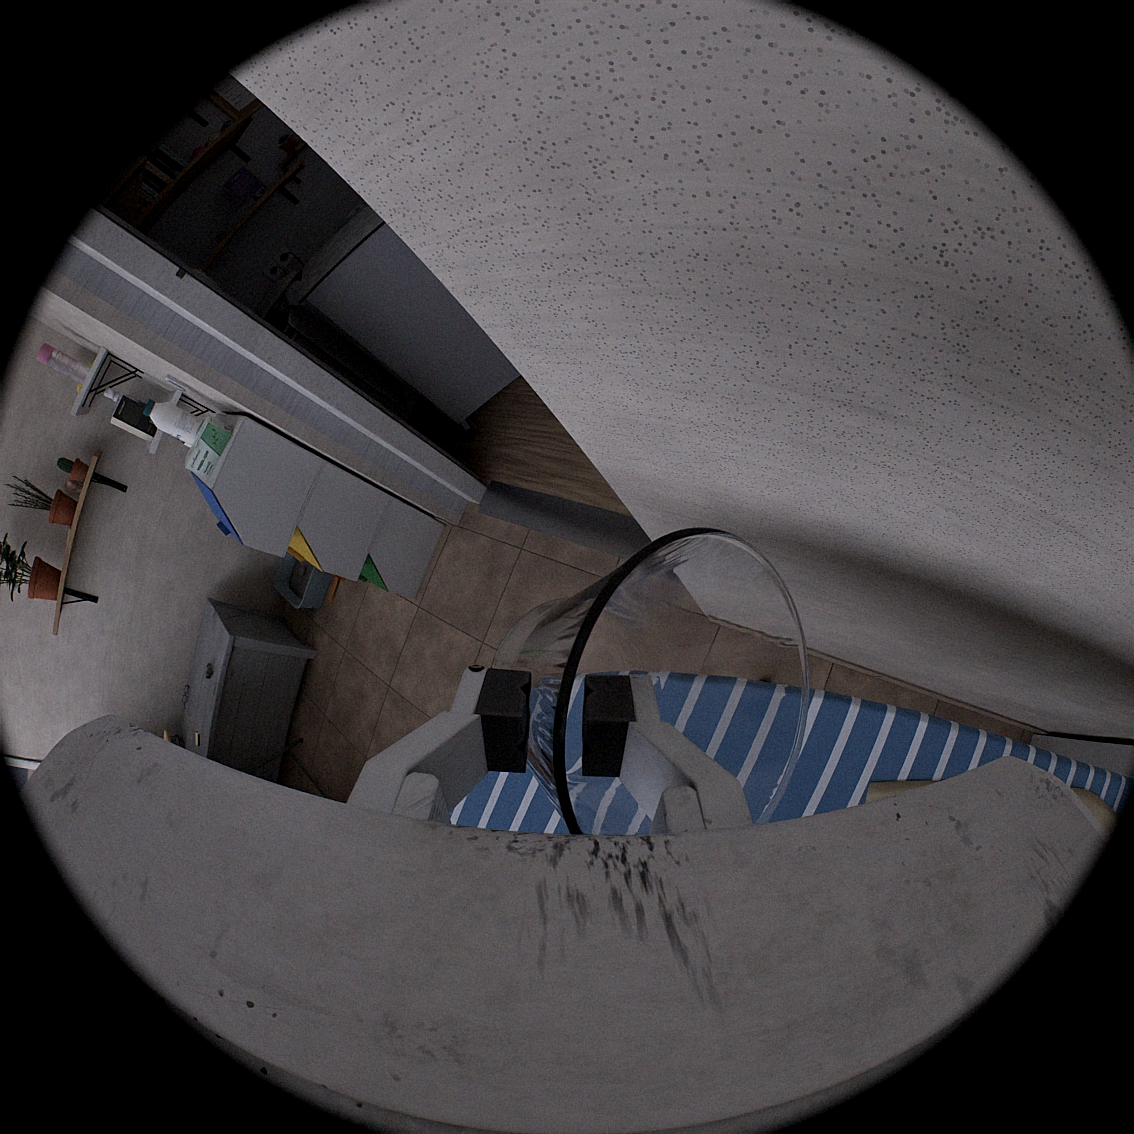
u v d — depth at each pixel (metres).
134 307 0.417
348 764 1.464
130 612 1.152
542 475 1.430
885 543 0.250
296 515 1.014
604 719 0.078
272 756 1.474
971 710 0.720
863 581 0.341
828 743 0.201
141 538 1.156
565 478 1.389
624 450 0.309
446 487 1.418
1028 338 0.064
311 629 1.756
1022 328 0.063
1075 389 0.061
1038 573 0.158
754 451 0.229
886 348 0.110
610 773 0.084
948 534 0.192
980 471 0.131
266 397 0.788
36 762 0.624
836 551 0.309
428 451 1.228
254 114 0.712
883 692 0.852
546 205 0.113
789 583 0.465
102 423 0.865
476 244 0.143
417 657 1.445
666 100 0.061
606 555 1.259
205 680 1.322
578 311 0.171
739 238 0.100
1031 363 0.070
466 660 1.358
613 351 0.193
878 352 0.114
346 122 0.078
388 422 1.069
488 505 1.482
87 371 0.573
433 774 0.067
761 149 0.065
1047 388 0.071
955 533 0.186
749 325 0.137
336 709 1.561
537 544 1.364
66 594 0.846
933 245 0.063
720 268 0.116
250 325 0.641
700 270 0.121
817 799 0.194
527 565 1.358
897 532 0.227
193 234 0.864
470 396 1.465
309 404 0.897
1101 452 0.067
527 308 0.181
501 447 1.542
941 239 0.060
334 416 0.973
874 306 0.097
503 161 0.096
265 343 0.690
